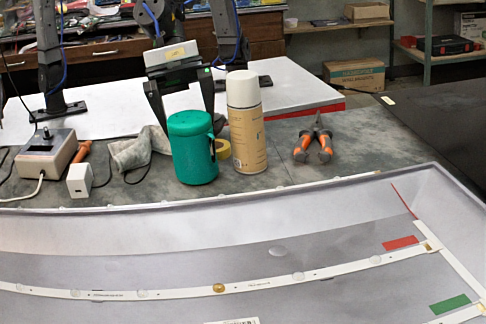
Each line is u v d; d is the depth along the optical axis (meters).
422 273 0.504
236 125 0.748
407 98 1.038
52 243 0.476
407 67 3.739
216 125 0.893
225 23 1.170
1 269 0.391
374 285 0.486
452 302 0.450
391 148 0.874
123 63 2.713
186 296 0.446
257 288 0.474
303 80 1.349
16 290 0.364
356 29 3.509
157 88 0.725
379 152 0.859
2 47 1.827
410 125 0.900
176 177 0.752
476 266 0.501
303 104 1.176
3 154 0.744
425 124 0.903
